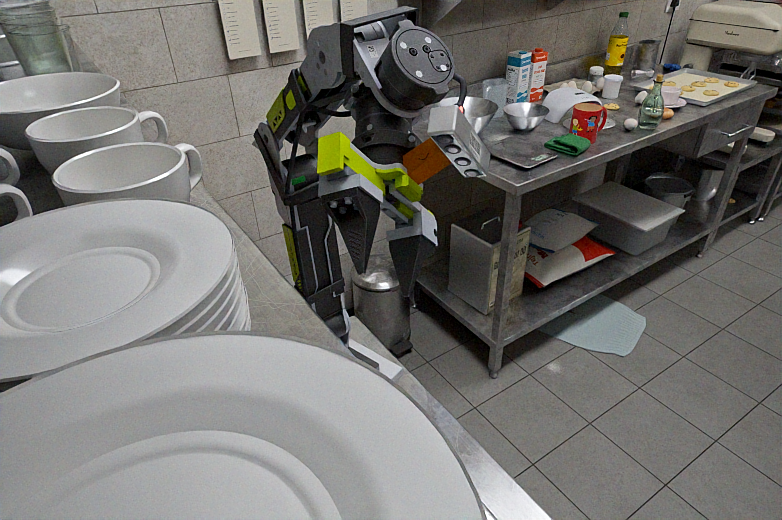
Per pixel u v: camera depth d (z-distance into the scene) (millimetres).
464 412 2026
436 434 151
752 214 3097
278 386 170
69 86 603
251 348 183
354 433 154
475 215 2194
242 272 365
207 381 173
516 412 2021
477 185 2523
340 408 162
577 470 1813
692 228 2724
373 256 2254
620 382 2135
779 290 2606
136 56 1477
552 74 2428
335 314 858
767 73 2946
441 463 143
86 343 211
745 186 3224
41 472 154
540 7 2240
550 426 1964
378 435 153
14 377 194
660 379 2145
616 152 1853
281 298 340
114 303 248
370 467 146
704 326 2402
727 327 2393
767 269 2752
